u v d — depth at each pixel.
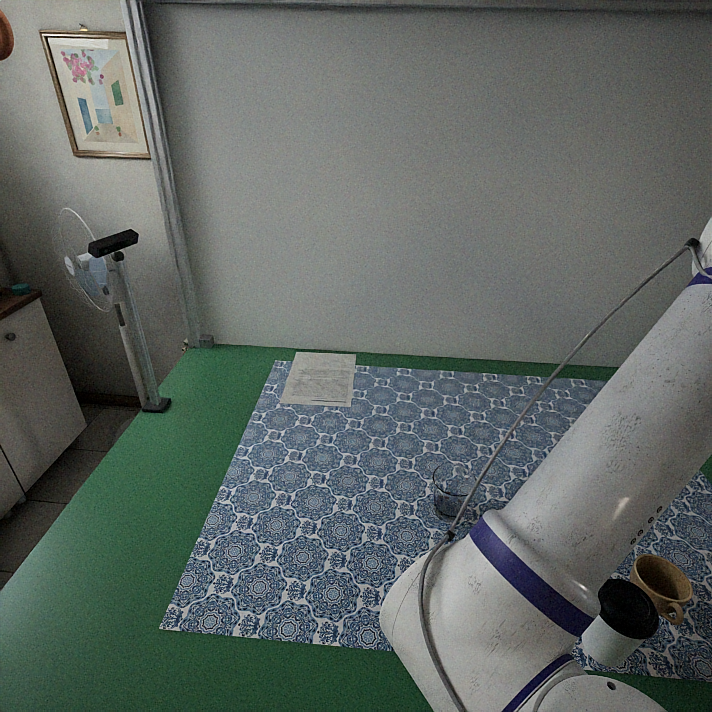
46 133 1.899
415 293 1.472
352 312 1.525
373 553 0.927
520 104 1.176
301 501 1.036
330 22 1.117
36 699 0.701
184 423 1.257
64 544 0.930
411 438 1.225
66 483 2.144
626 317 1.458
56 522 0.974
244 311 1.555
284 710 0.696
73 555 0.909
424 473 1.117
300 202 1.349
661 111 1.160
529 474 1.122
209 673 0.736
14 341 1.849
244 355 1.566
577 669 0.478
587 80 1.138
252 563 0.902
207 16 1.130
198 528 0.970
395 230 1.371
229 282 1.503
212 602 0.834
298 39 1.140
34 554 0.909
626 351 1.521
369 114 1.215
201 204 1.376
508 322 1.499
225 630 0.793
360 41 1.132
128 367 2.500
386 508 1.024
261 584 0.866
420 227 1.360
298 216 1.371
